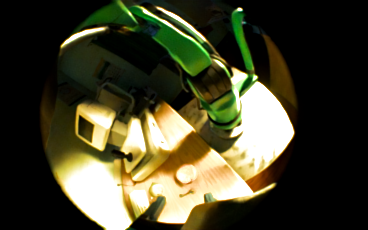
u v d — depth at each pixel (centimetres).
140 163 31.3
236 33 5.7
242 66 79.3
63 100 31.5
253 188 20.0
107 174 33.9
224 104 12.8
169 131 36.6
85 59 59.9
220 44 129.6
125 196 26.2
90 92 88.7
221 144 23.2
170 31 7.1
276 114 8.7
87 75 77.8
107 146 53.8
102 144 28.8
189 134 27.9
